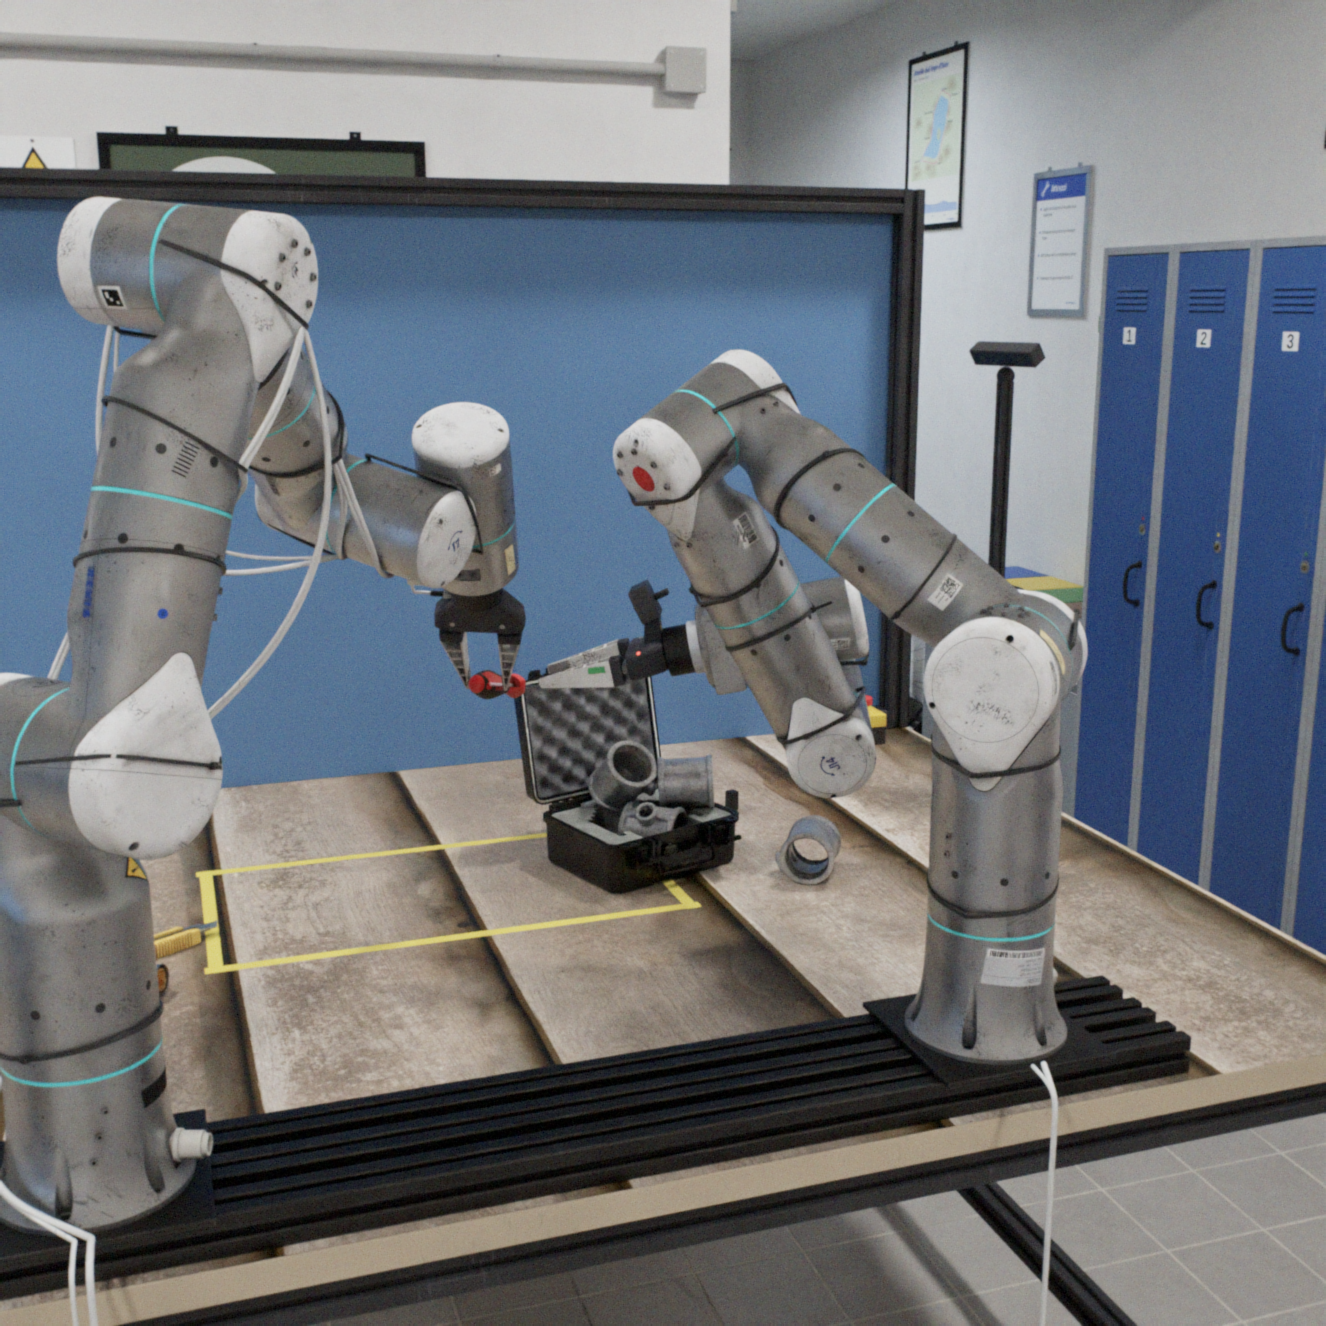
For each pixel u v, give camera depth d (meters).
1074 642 1.462
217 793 1.176
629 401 2.534
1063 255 5.025
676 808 2.085
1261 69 4.086
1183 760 3.826
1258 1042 1.609
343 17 3.112
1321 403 3.278
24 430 2.244
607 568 2.585
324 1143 1.343
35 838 1.166
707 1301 2.636
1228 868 3.689
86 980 1.178
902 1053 1.502
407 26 3.153
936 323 5.893
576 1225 1.336
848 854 2.157
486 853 2.163
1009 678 1.383
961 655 1.397
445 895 2.010
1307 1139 3.141
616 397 2.525
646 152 3.363
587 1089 1.454
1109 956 1.820
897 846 2.188
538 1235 1.325
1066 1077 1.503
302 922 1.924
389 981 1.756
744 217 2.530
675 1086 1.446
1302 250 3.298
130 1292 1.215
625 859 2.003
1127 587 3.997
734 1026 1.646
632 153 3.354
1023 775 1.418
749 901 1.989
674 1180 1.360
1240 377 3.518
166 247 1.163
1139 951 1.834
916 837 2.225
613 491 2.559
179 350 1.140
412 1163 1.312
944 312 5.827
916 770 2.542
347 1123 1.381
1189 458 3.715
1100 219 4.827
